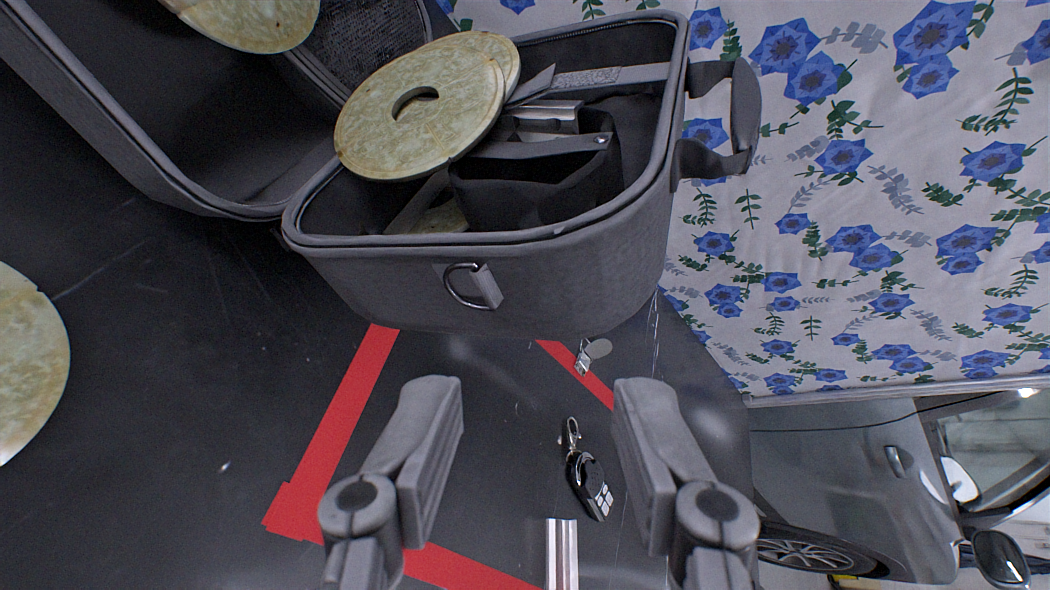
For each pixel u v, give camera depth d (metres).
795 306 0.833
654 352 0.796
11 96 0.249
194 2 0.238
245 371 0.303
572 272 0.198
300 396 0.326
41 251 0.243
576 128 0.297
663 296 0.891
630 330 0.747
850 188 0.626
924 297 0.744
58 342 0.235
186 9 0.235
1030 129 0.517
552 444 0.525
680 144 0.235
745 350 0.976
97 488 0.237
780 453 1.541
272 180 0.322
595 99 0.418
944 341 0.811
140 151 0.217
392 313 0.264
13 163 0.243
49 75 0.202
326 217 0.299
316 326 0.347
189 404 0.276
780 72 0.534
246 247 0.323
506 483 0.456
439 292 0.232
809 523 2.000
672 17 0.337
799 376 1.002
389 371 0.386
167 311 0.279
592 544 0.535
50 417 0.231
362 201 0.327
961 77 0.494
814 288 0.787
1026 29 0.450
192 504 0.265
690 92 0.311
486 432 0.452
